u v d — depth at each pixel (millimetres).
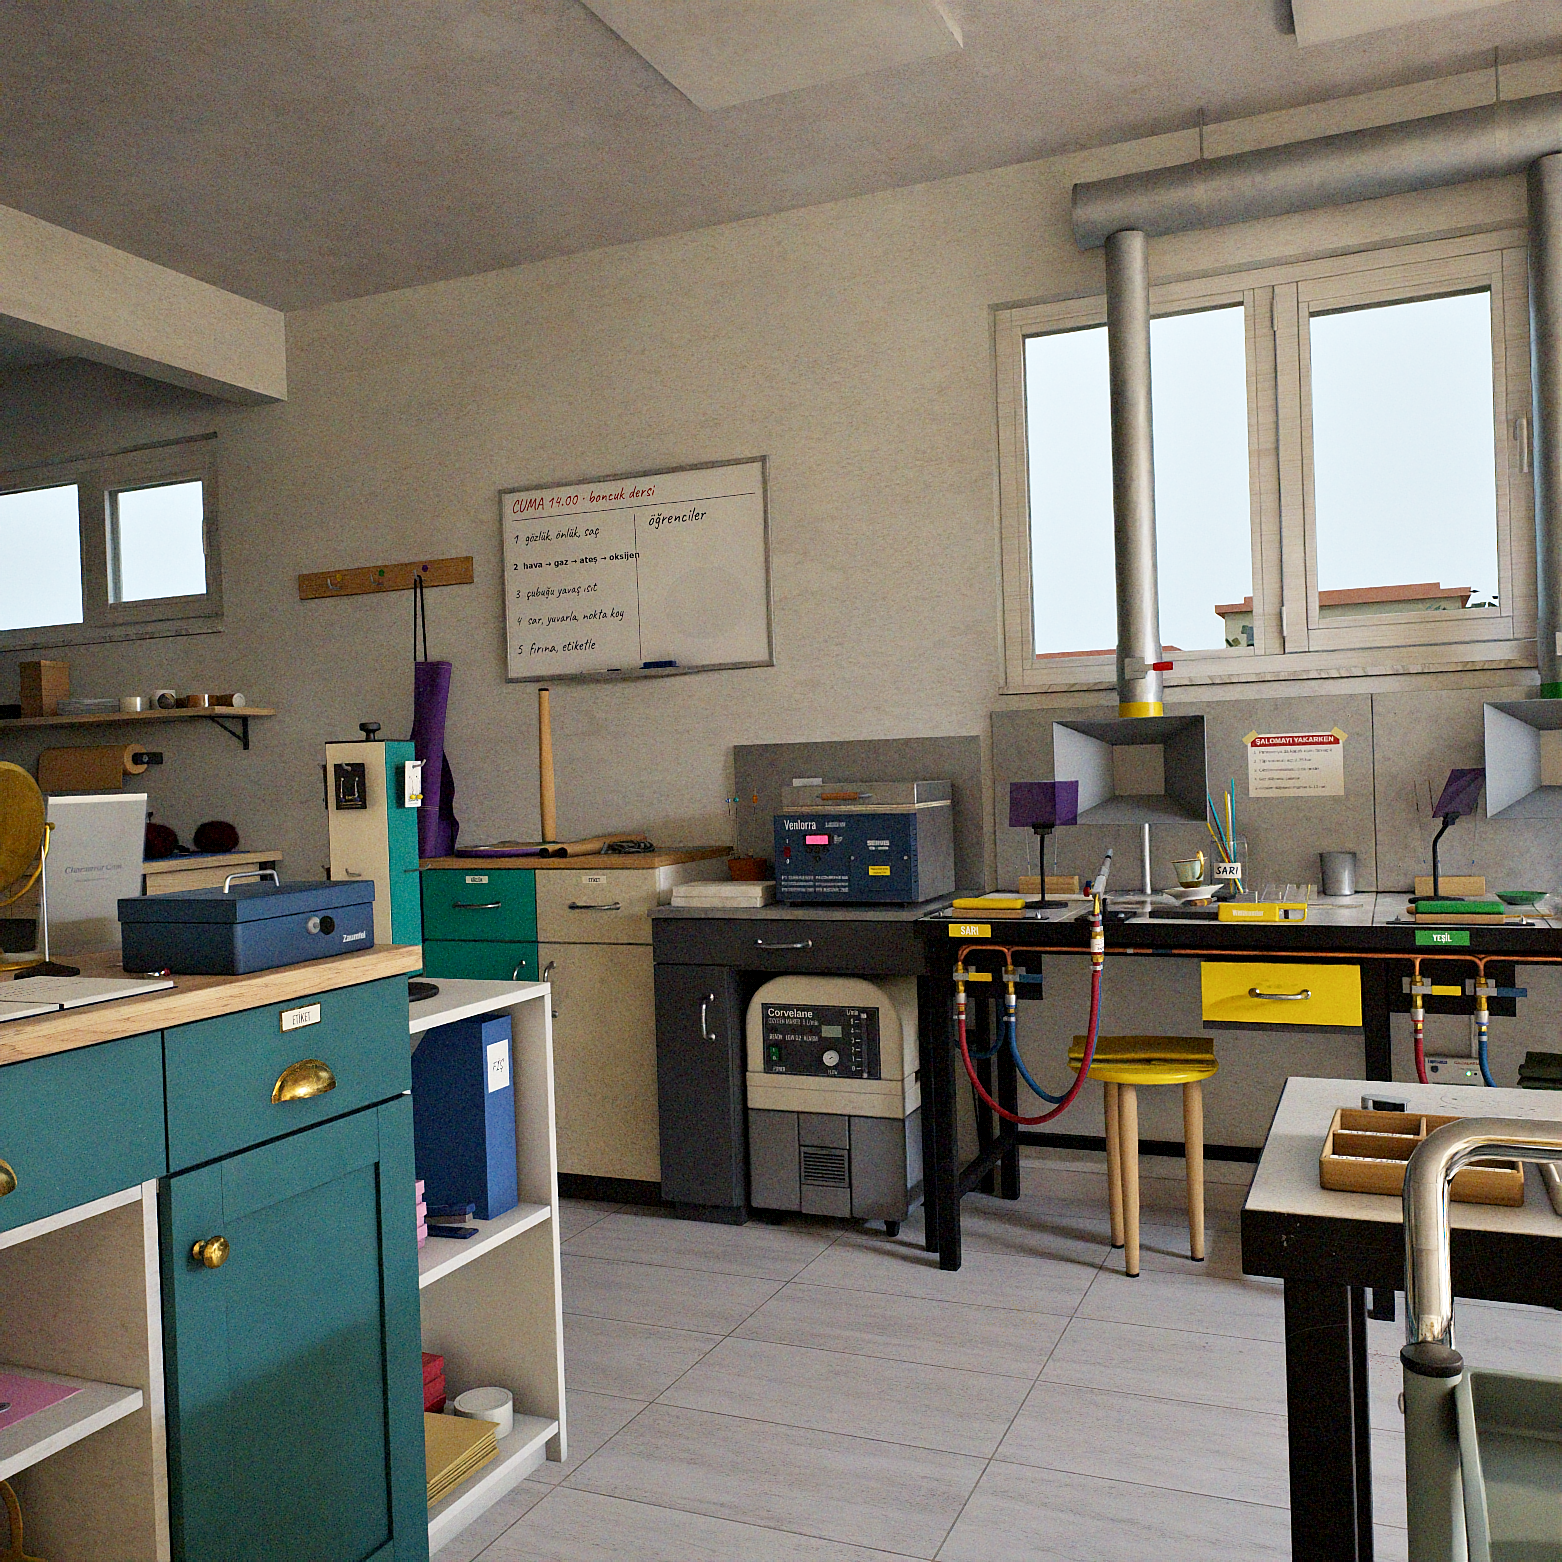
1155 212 3312
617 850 3823
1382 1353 2619
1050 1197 3611
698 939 3430
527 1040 2315
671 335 4002
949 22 2847
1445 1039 3256
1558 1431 651
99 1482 1523
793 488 3865
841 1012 3345
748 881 3585
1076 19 2902
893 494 3752
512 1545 2068
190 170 3472
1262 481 3443
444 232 3923
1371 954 2724
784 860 3379
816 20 2798
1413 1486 660
